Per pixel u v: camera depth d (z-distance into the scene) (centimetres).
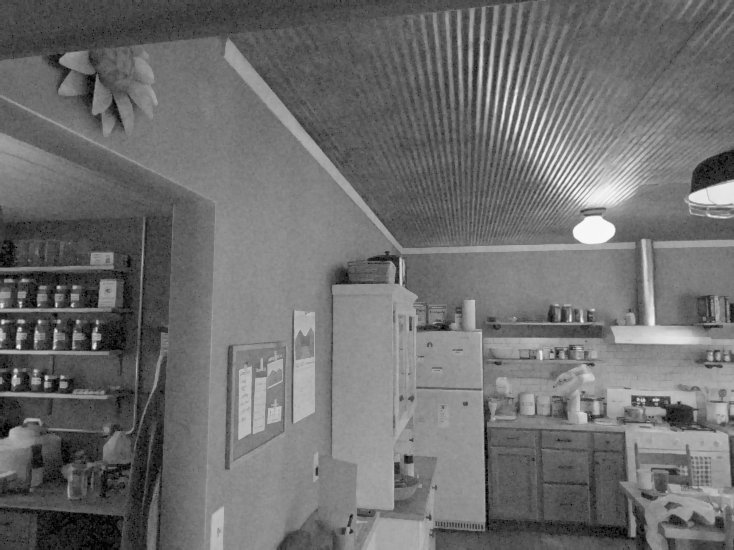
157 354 307.8
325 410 247.8
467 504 443.0
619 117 205.9
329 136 227.6
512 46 152.6
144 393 306.9
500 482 450.5
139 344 308.8
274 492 181.2
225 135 148.6
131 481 147.6
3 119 85.1
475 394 450.9
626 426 450.7
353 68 166.9
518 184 301.0
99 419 310.7
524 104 194.1
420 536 245.5
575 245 516.0
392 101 191.9
